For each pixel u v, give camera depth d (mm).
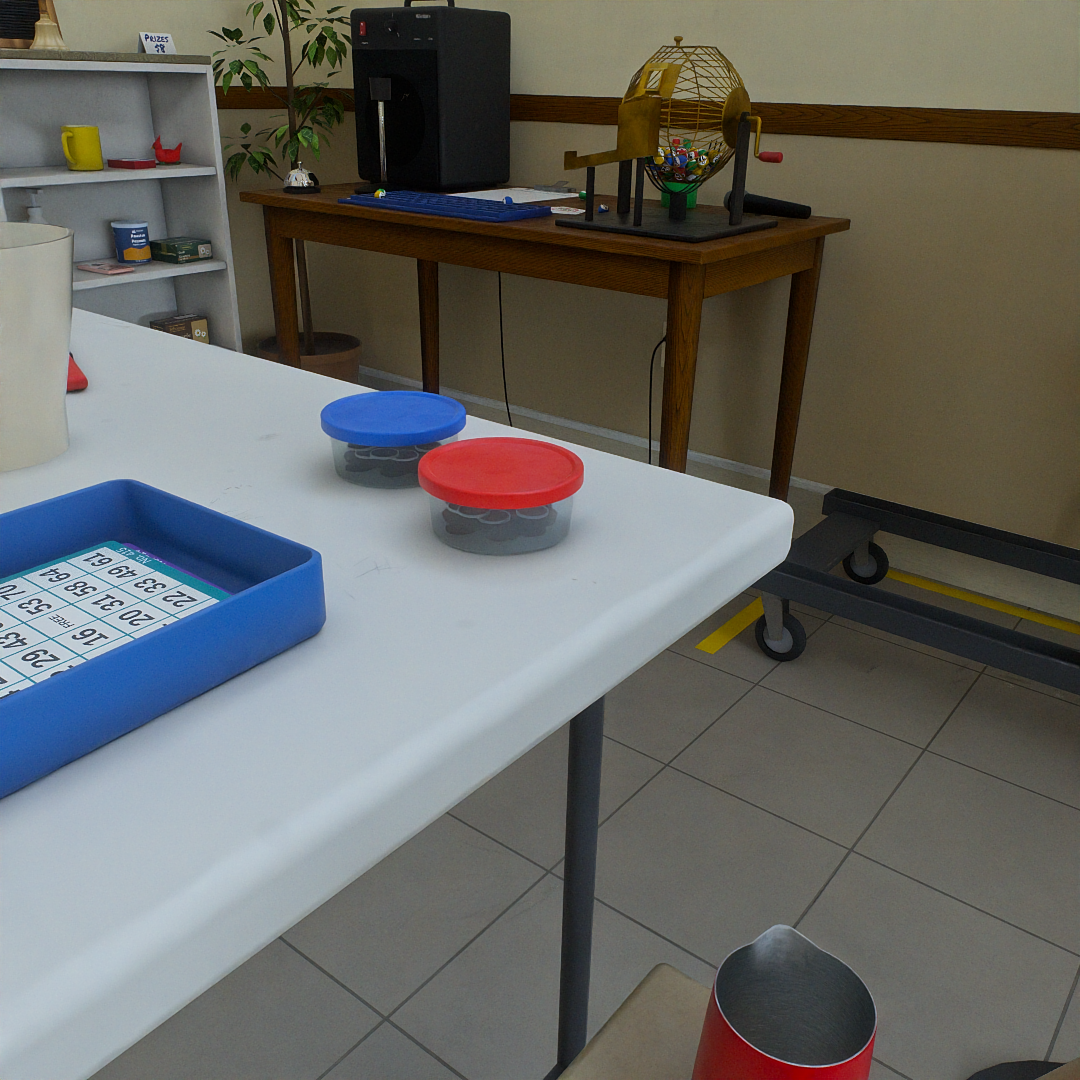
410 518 610
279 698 431
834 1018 558
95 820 359
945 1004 1187
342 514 613
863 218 2073
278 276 2334
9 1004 289
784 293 2231
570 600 518
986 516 2111
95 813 362
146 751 396
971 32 1847
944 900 1340
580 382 2663
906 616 1670
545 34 2397
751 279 1839
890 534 2244
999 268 1944
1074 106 1784
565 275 1827
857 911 1318
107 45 2519
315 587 467
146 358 936
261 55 2527
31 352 643
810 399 2273
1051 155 1830
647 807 1499
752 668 1862
